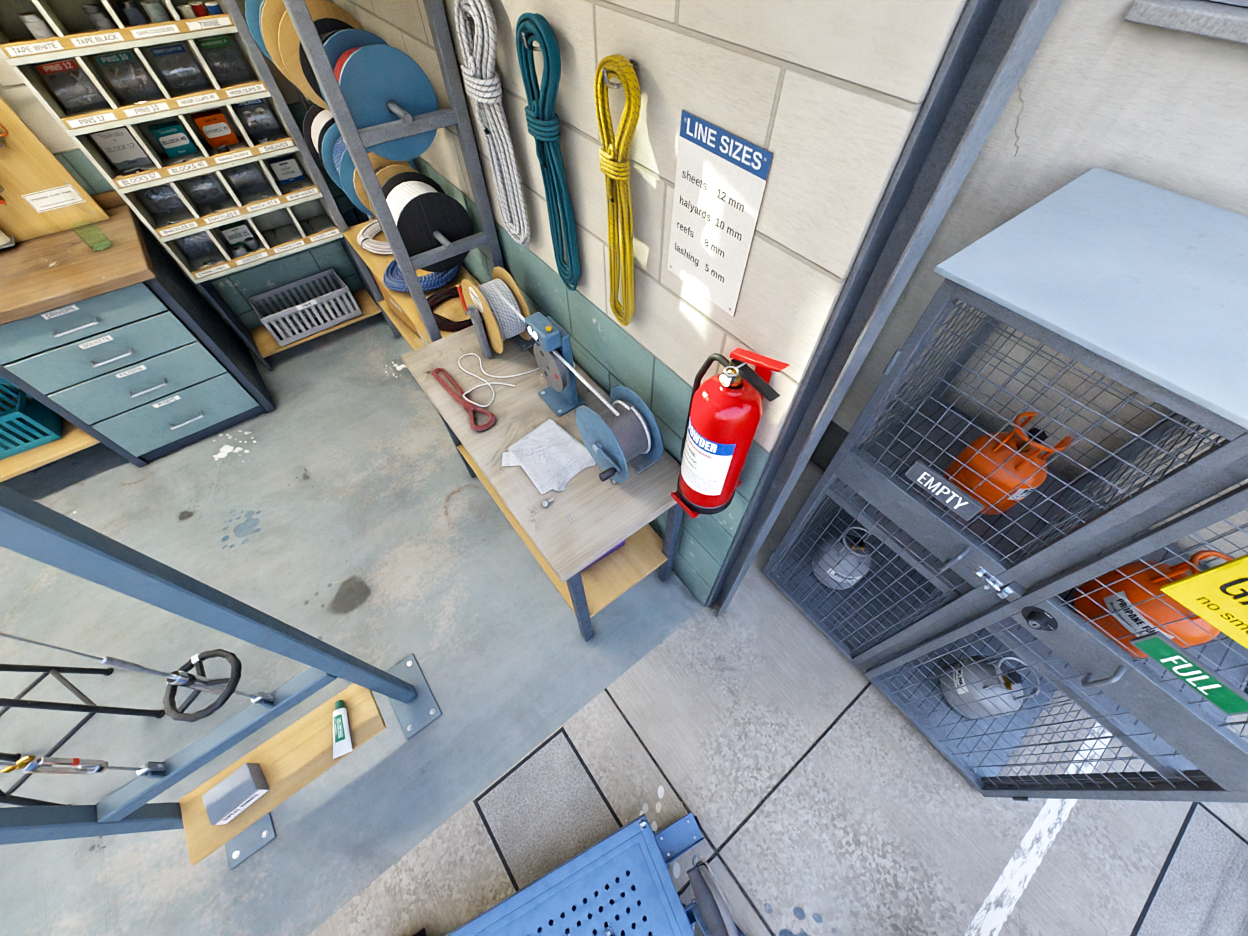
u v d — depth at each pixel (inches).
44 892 58.09
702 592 76.22
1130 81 40.17
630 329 51.79
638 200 39.72
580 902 52.63
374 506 90.32
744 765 66.23
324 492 92.09
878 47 21.19
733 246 33.75
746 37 25.65
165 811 51.20
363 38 54.17
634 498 55.03
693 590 79.27
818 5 22.21
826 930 56.53
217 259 95.89
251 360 111.08
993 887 58.87
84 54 67.44
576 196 46.97
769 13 24.11
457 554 84.63
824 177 26.12
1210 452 27.81
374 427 101.78
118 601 79.30
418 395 107.38
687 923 51.53
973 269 33.70
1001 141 48.72
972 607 49.26
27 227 78.55
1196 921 57.16
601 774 65.52
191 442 98.85
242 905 57.51
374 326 121.49
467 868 59.64
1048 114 45.04
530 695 71.27
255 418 103.08
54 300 70.87
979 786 62.49
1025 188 49.08
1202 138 38.72
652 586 81.35
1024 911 57.61
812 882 59.05
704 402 36.22
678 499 47.21
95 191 84.13
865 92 22.48
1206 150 38.86
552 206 48.97
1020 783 57.13
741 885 58.89
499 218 65.16
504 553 84.79
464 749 67.14
